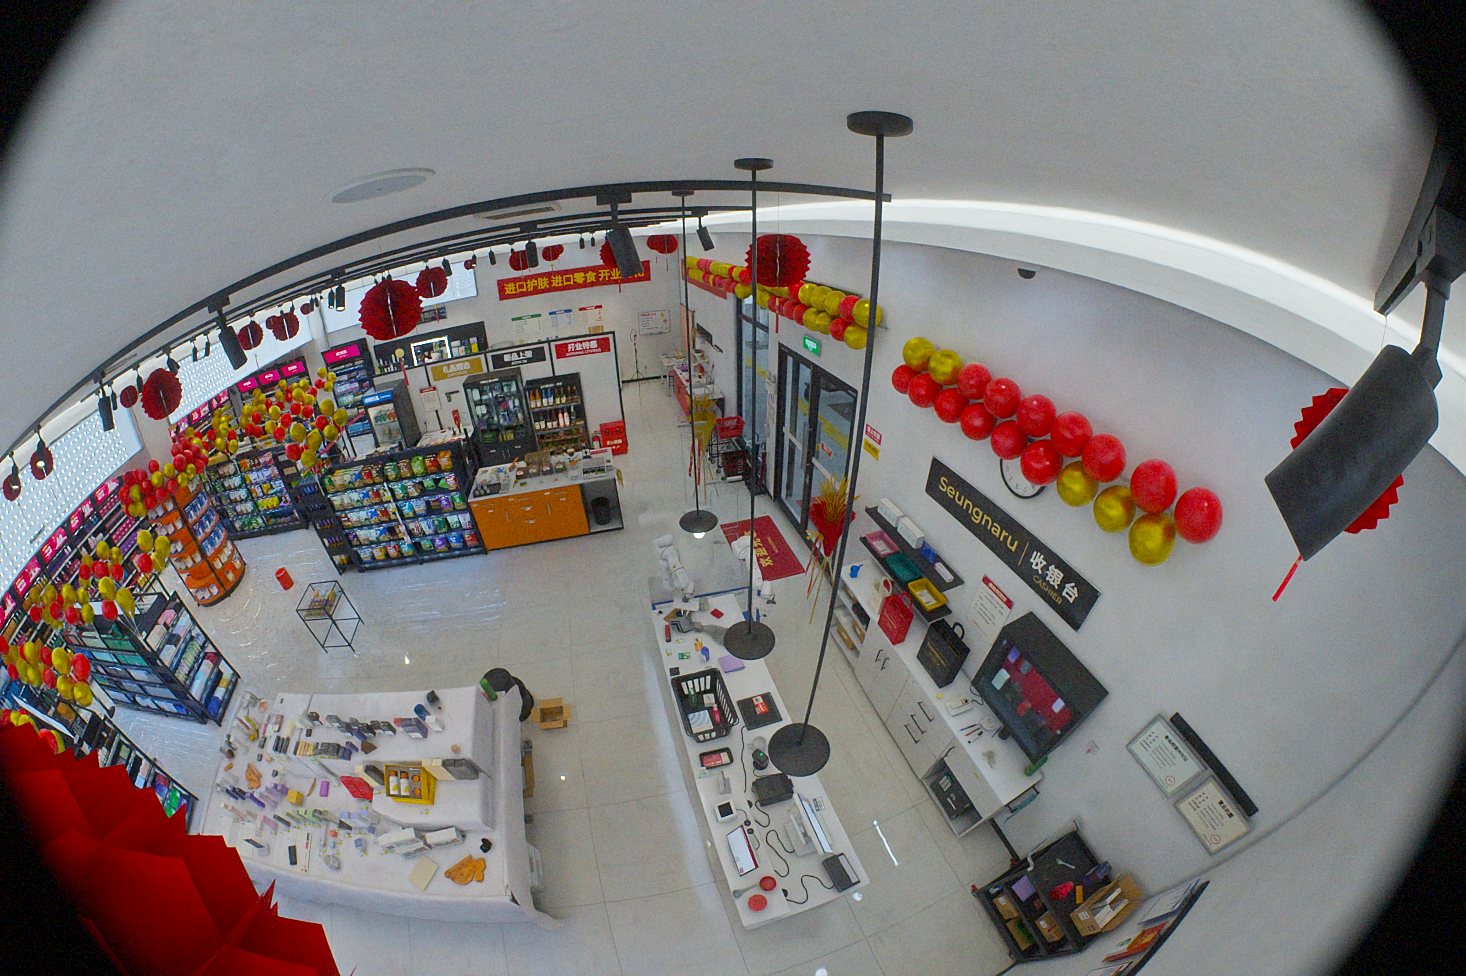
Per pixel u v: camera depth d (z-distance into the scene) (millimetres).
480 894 1520
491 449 6746
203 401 3893
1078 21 132
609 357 7091
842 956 1684
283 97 150
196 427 5455
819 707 3555
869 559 3941
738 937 1870
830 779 2944
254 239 520
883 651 3221
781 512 6149
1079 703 1582
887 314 3135
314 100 183
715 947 1804
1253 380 847
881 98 416
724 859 1691
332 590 3578
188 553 3341
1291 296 480
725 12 226
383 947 1258
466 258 7856
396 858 1554
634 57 306
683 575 3289
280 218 480
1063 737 1653
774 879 1567
